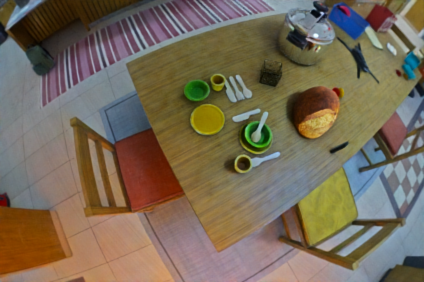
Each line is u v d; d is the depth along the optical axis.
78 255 1.144
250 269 1.199
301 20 0.683
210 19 1.969
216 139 0.703
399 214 1.332
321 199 0.909
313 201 0.906
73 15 1.816
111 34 1.866
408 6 2.515
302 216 0.884
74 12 1.779
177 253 1.220
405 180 1.454
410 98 1.855
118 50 1.778
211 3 2.089
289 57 0.843
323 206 0.897
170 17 1.966
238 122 0.728
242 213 0.624
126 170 0.917
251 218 0.619
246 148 0.683
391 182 1.443
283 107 0.760
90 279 1.088
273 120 0.738
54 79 1.652
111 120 1.518
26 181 1.288
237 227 0.608
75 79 1.650
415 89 1.943
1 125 1.449
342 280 1.150
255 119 0.735
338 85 0.823
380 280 1.106
